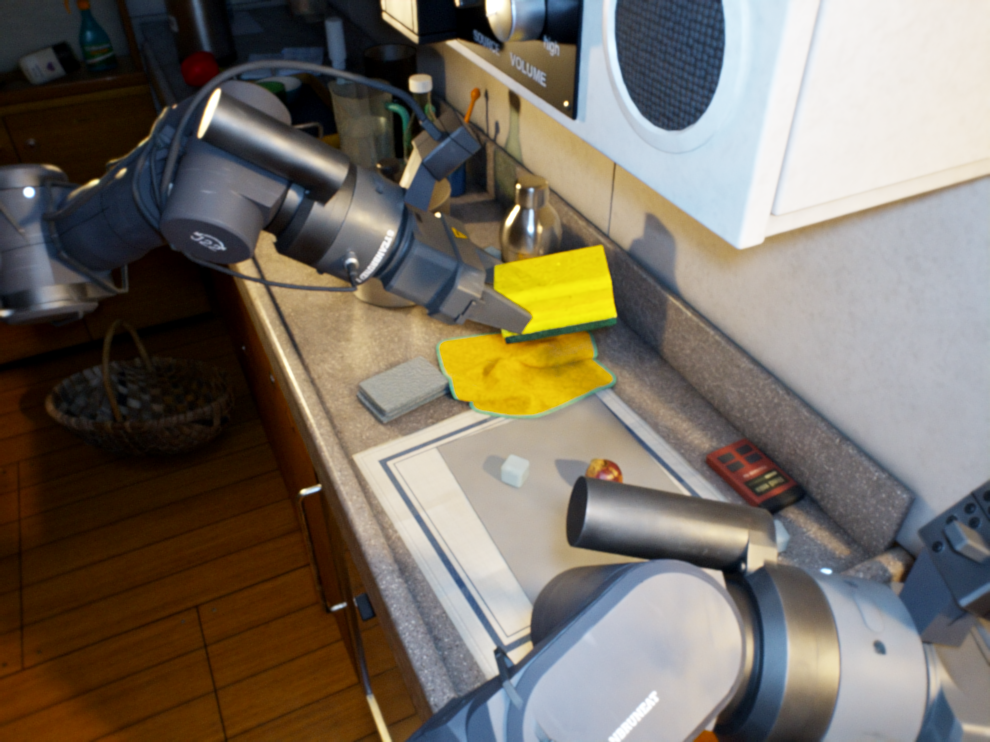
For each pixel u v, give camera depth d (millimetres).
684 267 1014
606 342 1123
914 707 342
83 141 2205
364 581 867
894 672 343
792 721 336
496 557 833
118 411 2032
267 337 1112
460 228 684
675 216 1001
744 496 890
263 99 570
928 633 352
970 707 352
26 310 676
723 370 972
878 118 406
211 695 1687
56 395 2160
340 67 1911
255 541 2006
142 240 635
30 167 680
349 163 597
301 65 533
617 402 1023
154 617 1836
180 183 541
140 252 668
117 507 2097
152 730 1629
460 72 1486
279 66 529
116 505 2102
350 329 1152
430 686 691
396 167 1122
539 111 1248
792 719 336
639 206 1068
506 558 828
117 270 2451
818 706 336
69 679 1718
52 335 2477
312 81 1903
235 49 2090
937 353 705
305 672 1727
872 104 399
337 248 589
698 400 1025
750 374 927
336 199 575
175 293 2578
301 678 1716
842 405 828
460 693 717
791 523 866
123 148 2260
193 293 2605
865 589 371
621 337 1132
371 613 920
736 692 344
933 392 720
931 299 695
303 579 1915
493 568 823
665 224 1025
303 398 988
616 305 1166
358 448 961
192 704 1672
